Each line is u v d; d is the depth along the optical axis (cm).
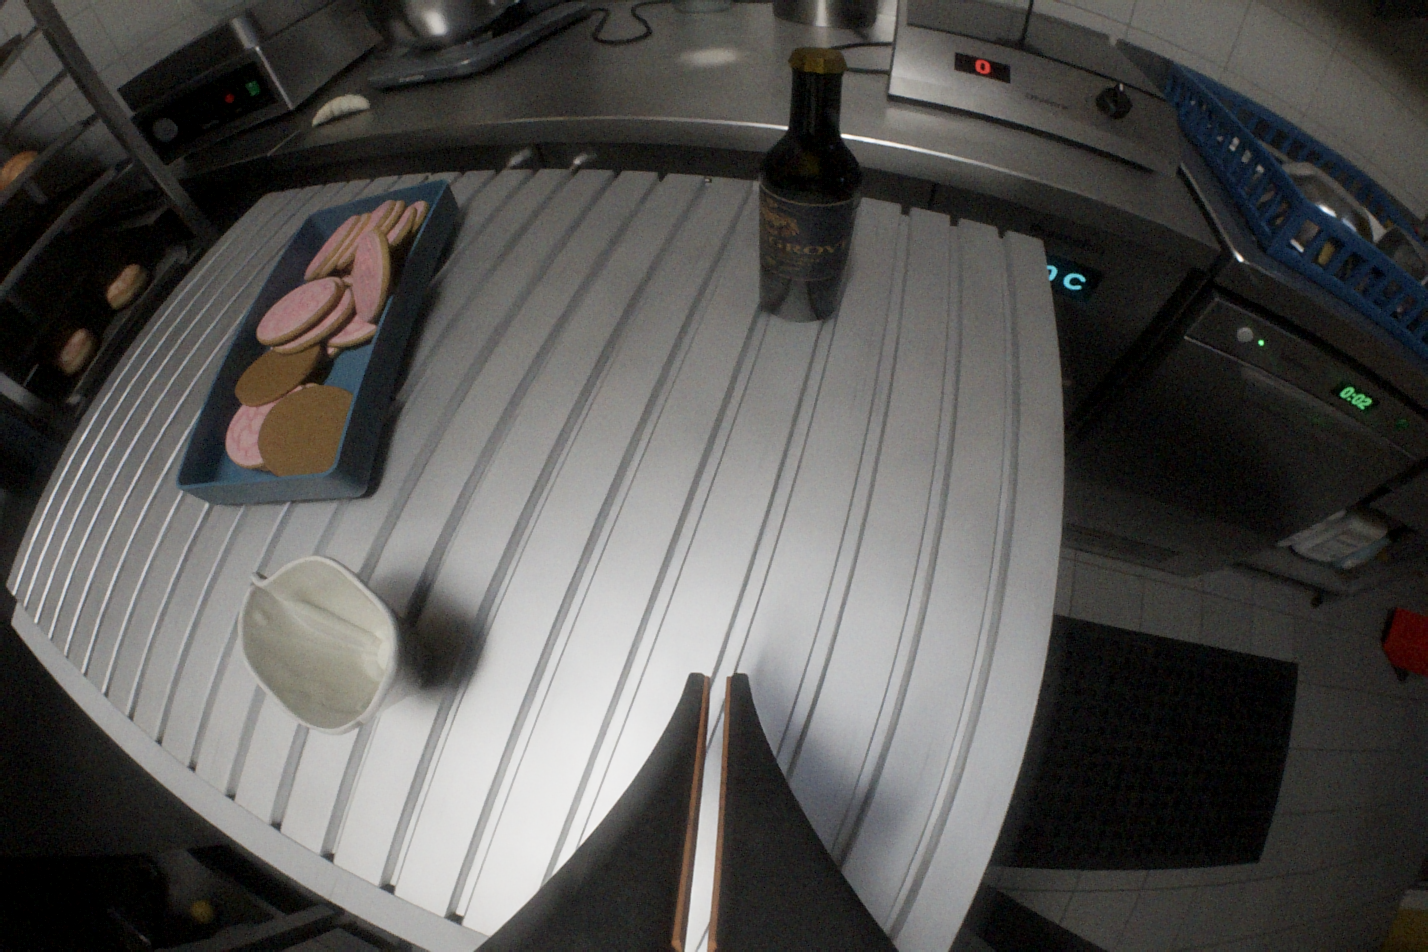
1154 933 69.5
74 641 31.7
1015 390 34.2
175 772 27.3
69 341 52.1
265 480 30.0
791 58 20.1
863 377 34.8
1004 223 48.9
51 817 41.4
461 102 54.5
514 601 30.7
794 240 29.7
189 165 66.0
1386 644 81.3
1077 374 65.9
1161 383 56.8
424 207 39.0
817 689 27.8
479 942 22.8
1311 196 31.0
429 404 36.8
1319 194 29.9
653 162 55.0
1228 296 41.3
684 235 41.7
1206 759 85.8
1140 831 82.2
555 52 60.2
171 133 59.1
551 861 24.7
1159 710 93.2
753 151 48.5
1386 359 31.3
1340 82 25.5
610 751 28.1
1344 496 54.2
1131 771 89.3
